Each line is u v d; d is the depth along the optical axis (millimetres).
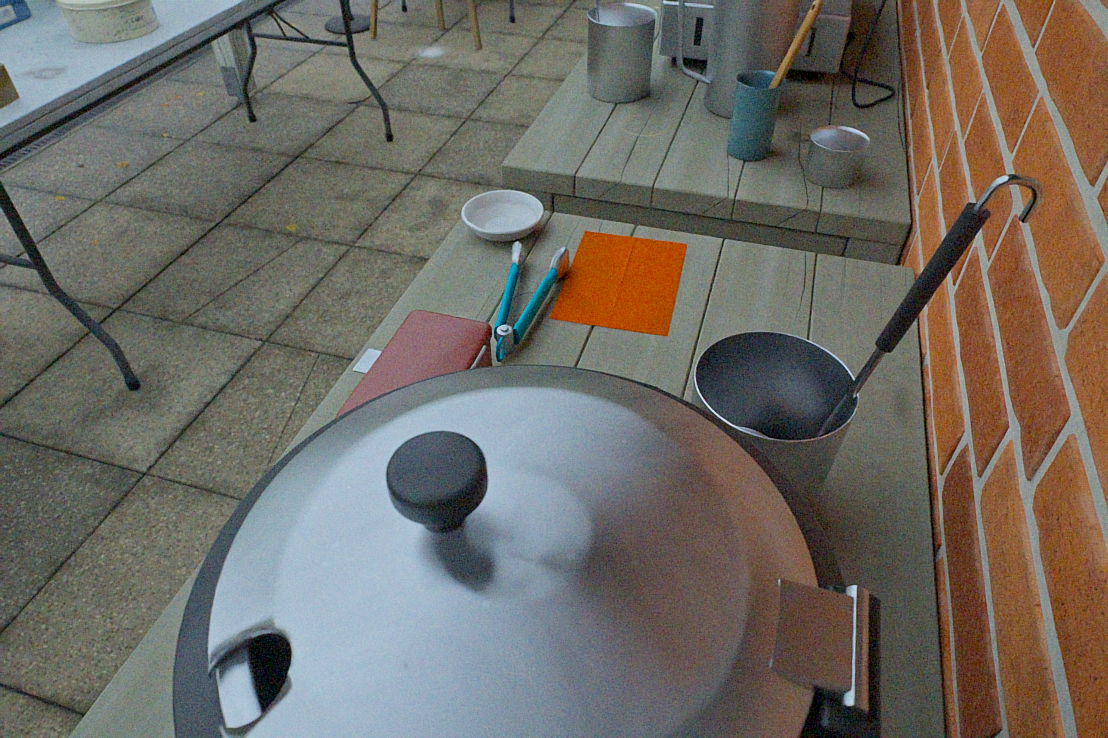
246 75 3027
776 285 854
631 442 338
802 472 533
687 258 895
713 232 1049
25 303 2261
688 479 323
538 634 266
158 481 1756
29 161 2926
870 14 1528
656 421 352
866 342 781
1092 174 452
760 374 618
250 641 287
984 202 418
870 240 981
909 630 546
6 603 1527
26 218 2617
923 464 660
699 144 1111
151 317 2216
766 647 273
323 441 355
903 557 591
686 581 285
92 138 3069
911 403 715
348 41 2797
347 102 3313
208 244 2490
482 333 688
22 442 1849
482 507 305
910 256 934
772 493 332
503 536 294
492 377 382
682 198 1020
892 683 517
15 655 1446
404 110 3252
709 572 289
